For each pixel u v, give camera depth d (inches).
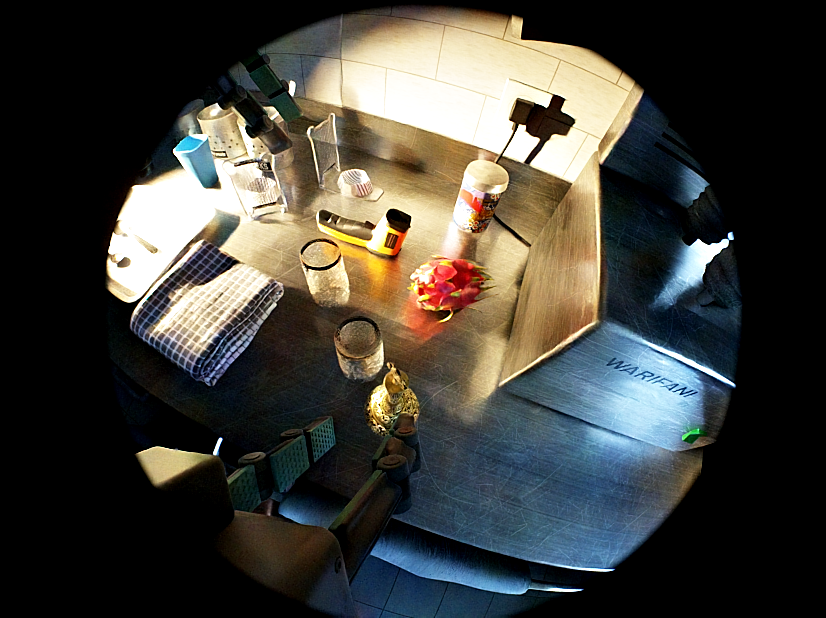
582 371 10.85
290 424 13.84
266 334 15.92
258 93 22.84
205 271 14.56
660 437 13.79
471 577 13.26
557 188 22.05
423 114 20.98
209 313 13.23
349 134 24.26
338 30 16.81
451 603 35.38
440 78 18.29
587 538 12.86
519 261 21.46
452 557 13.81
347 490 12.80
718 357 8.24
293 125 25.06
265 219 20.06
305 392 14.72
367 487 4.58
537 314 13.97
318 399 14.65
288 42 18.14
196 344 12.41
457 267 15.80
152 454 2.60
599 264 9.58
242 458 5.80
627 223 10.86
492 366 16.95
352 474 13.18
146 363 13.92
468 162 22.97
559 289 12.37
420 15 14.80
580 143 18.71
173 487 2.07
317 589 2.06
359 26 16.31
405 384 9.86
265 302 15.20
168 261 16.38
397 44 17.00
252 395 14.21
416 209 22.64
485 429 15.10
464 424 15.09
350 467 13.32
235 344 14.33
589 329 8.75
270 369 15.01
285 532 2.57
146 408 41.73
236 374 14.58
